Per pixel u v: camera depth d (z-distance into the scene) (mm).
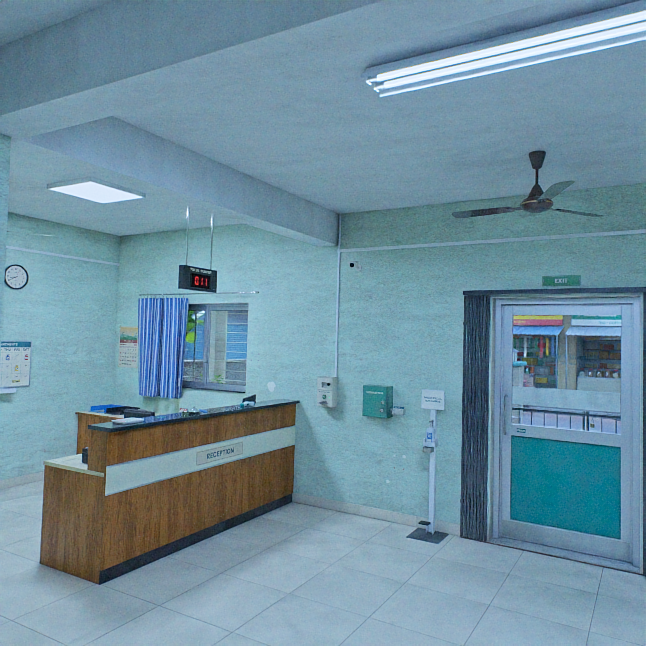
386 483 5466
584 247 4683
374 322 5611
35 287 6529
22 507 5575
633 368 4565
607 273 4588
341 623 3456
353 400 5687
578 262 4700
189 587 3894
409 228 5471
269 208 4810
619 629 3495
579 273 4692
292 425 5950
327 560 4428
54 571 4106
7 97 2577
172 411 6926
